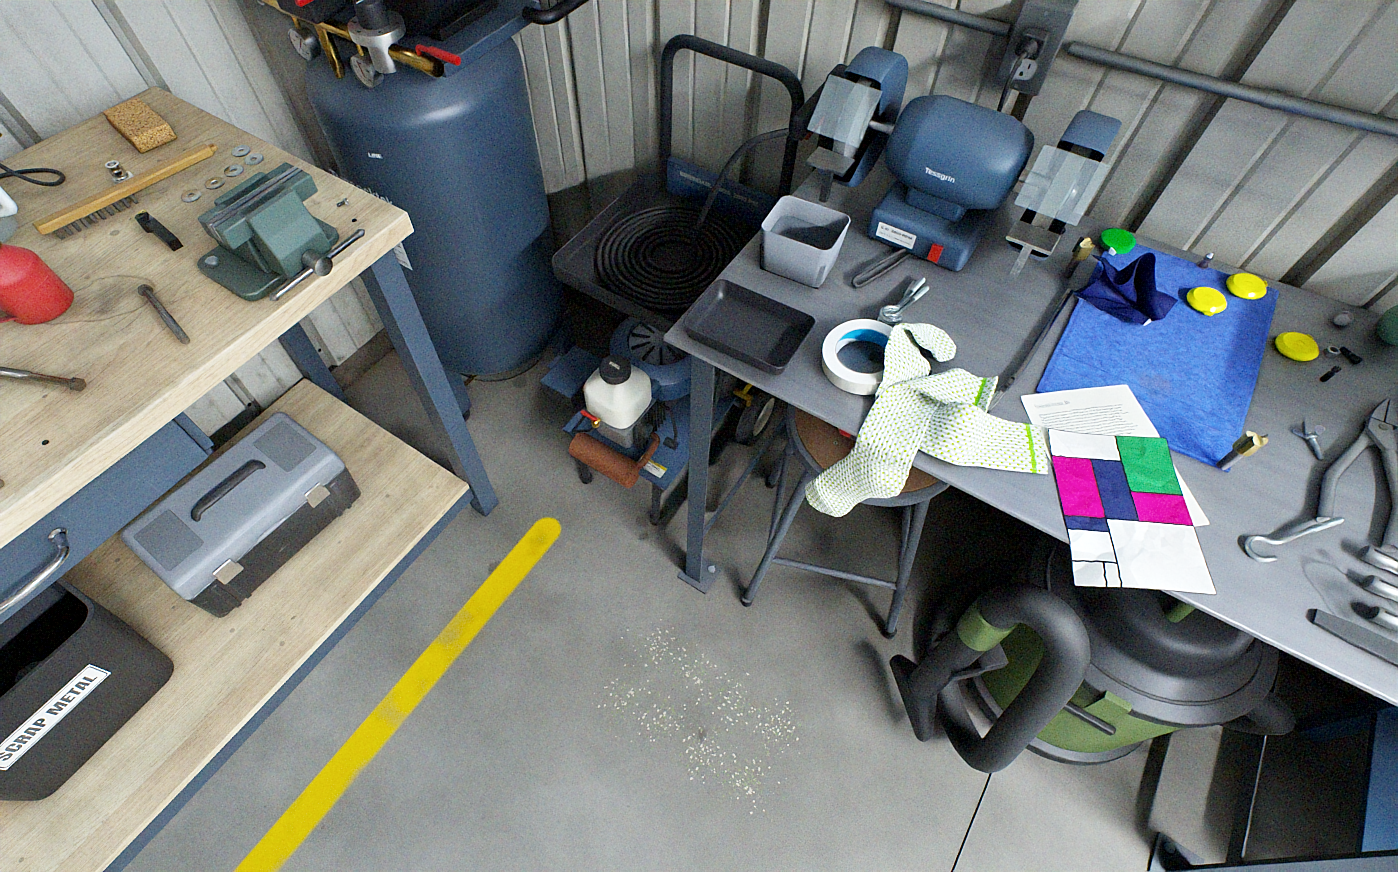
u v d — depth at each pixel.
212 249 1.066
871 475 0.946
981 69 1.094
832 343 0.976
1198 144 1.005
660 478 1.639
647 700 1.574
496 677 1.607
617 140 1.641
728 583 1.722
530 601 1.705
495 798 1.470
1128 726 1.216
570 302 2.246
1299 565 0.816
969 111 0.975
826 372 0.971
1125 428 0.917
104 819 1.318
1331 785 1.465
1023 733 1.142
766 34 1.273
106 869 1.297
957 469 0.893
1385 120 0.876
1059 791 1.461
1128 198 1.104
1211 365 0.973
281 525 1.514
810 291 1.067
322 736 1.542
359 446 1.764
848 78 1.027
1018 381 0.968
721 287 1.049
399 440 1.772
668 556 1.764
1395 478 0.863
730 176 1.526
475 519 1.828
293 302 1.010
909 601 1.690
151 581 1.574
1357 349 0.989
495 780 1.488
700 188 1.499
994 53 1.070
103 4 1.223
